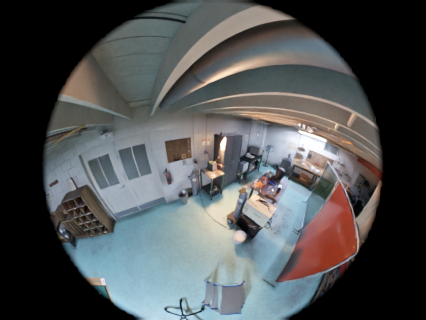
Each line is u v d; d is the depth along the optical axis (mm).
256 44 94
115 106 440
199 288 728
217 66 230
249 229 1730
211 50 184
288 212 2127
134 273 646
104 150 1127
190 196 2847
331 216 566
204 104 1343
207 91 650
